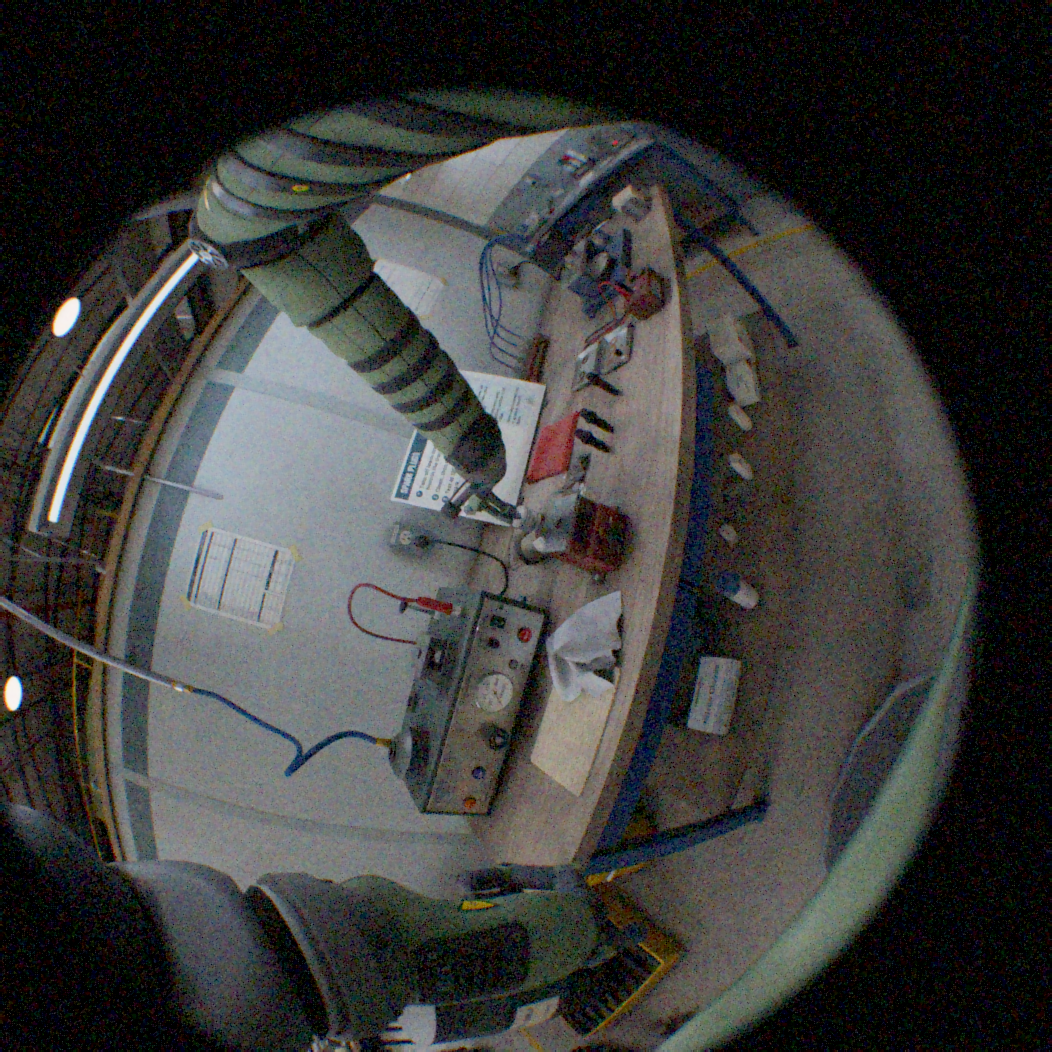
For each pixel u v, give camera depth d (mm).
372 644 1039
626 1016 738
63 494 454
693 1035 76
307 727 979
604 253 700
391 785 1076
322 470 959
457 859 1174
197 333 4065
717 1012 81
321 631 986
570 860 467
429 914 95
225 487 862
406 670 1078
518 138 1058
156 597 803
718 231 1213
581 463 736
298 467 934
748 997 73
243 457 874
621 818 561
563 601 683
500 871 188
